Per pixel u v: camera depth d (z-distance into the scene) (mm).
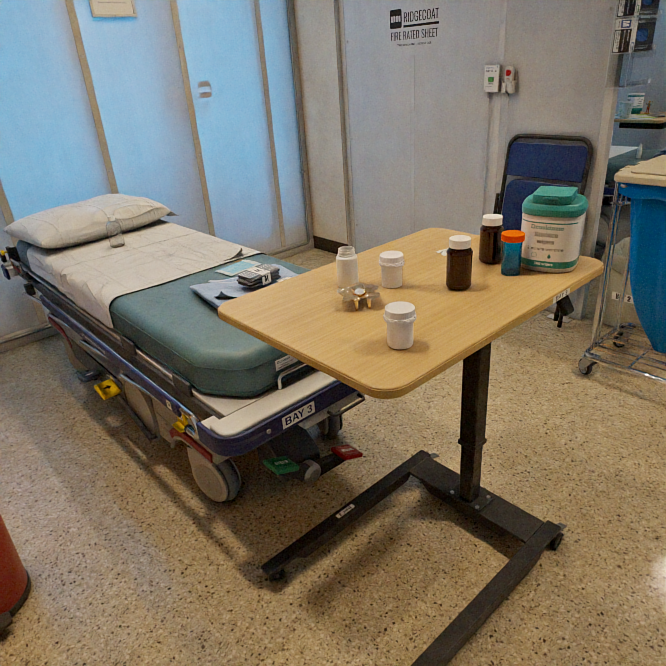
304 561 1642
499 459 1993
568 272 1227
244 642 1424
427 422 2222
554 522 1714
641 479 1856
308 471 1710
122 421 2371
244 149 3737
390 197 3671
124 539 1767
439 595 1510
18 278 3021
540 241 1210
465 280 1159
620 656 1328
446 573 1572
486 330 1000
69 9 2820
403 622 1445
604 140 2554
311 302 1169
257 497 1899
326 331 1039
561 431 2114
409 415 2273
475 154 3084
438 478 1814
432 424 2208
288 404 1453
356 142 3728
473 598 1495
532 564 1516
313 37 3643
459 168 3194
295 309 1141
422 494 1860
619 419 2157
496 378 2484
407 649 1379
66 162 3018
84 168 3088
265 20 3570
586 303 2943
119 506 1904
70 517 1871
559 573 1548
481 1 2761
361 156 3738
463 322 1035
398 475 1840
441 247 1443
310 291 1226
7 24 2668
